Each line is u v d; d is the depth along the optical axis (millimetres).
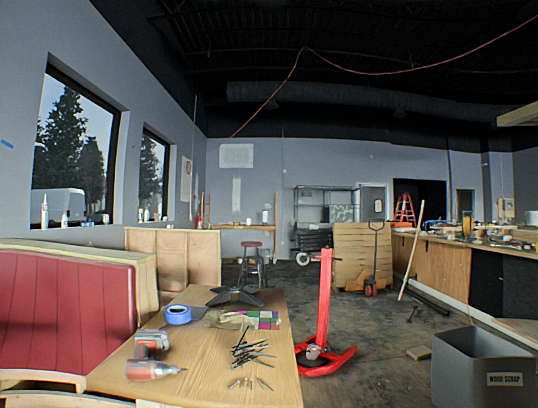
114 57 2331
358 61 4745
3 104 1229
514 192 6239
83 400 910
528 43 3619
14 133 1297
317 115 6880
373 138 6770
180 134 4839
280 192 6857
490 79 4563
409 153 6867
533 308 1741
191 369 650
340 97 4785
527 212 4456
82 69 1861
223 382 597
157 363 586
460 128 6781
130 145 2973
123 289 930
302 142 6875
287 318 1080
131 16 2494
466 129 6766
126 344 741
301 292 3877
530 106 2711
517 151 6149
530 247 1626
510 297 1900
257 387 579
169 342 807
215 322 998
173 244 2890
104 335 901
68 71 1766
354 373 1624
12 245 1027
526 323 866
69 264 958
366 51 4296
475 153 6719
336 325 2582
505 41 3507
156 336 721
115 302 923
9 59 1256
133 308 929
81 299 930
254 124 6964
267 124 6945
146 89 3245
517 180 6154
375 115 6789
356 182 6746
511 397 1023
